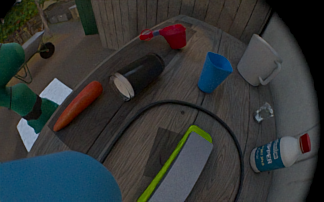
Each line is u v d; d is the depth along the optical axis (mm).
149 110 271
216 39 437
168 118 263
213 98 285
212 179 212
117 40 1442
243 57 289
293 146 96
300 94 141
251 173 209
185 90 293
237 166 218
